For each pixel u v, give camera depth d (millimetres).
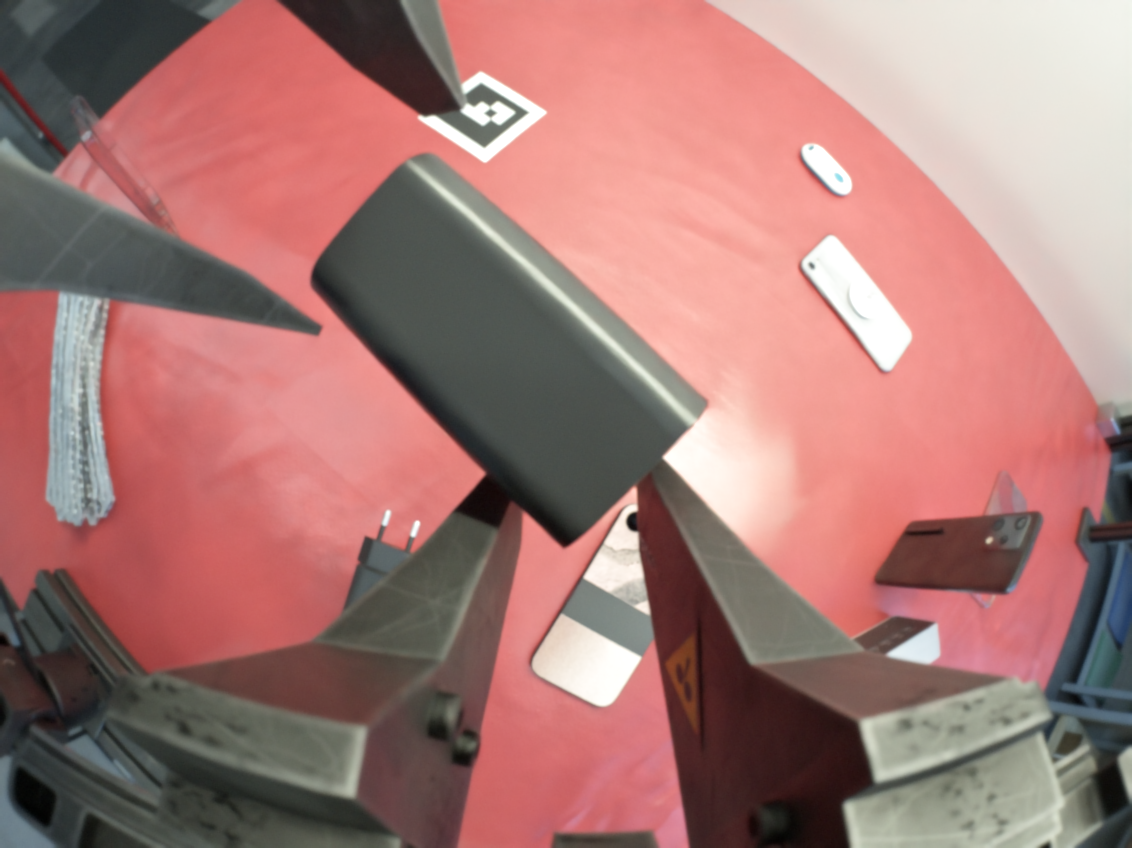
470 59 452
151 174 375
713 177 468
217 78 404
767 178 481
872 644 376
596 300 72
